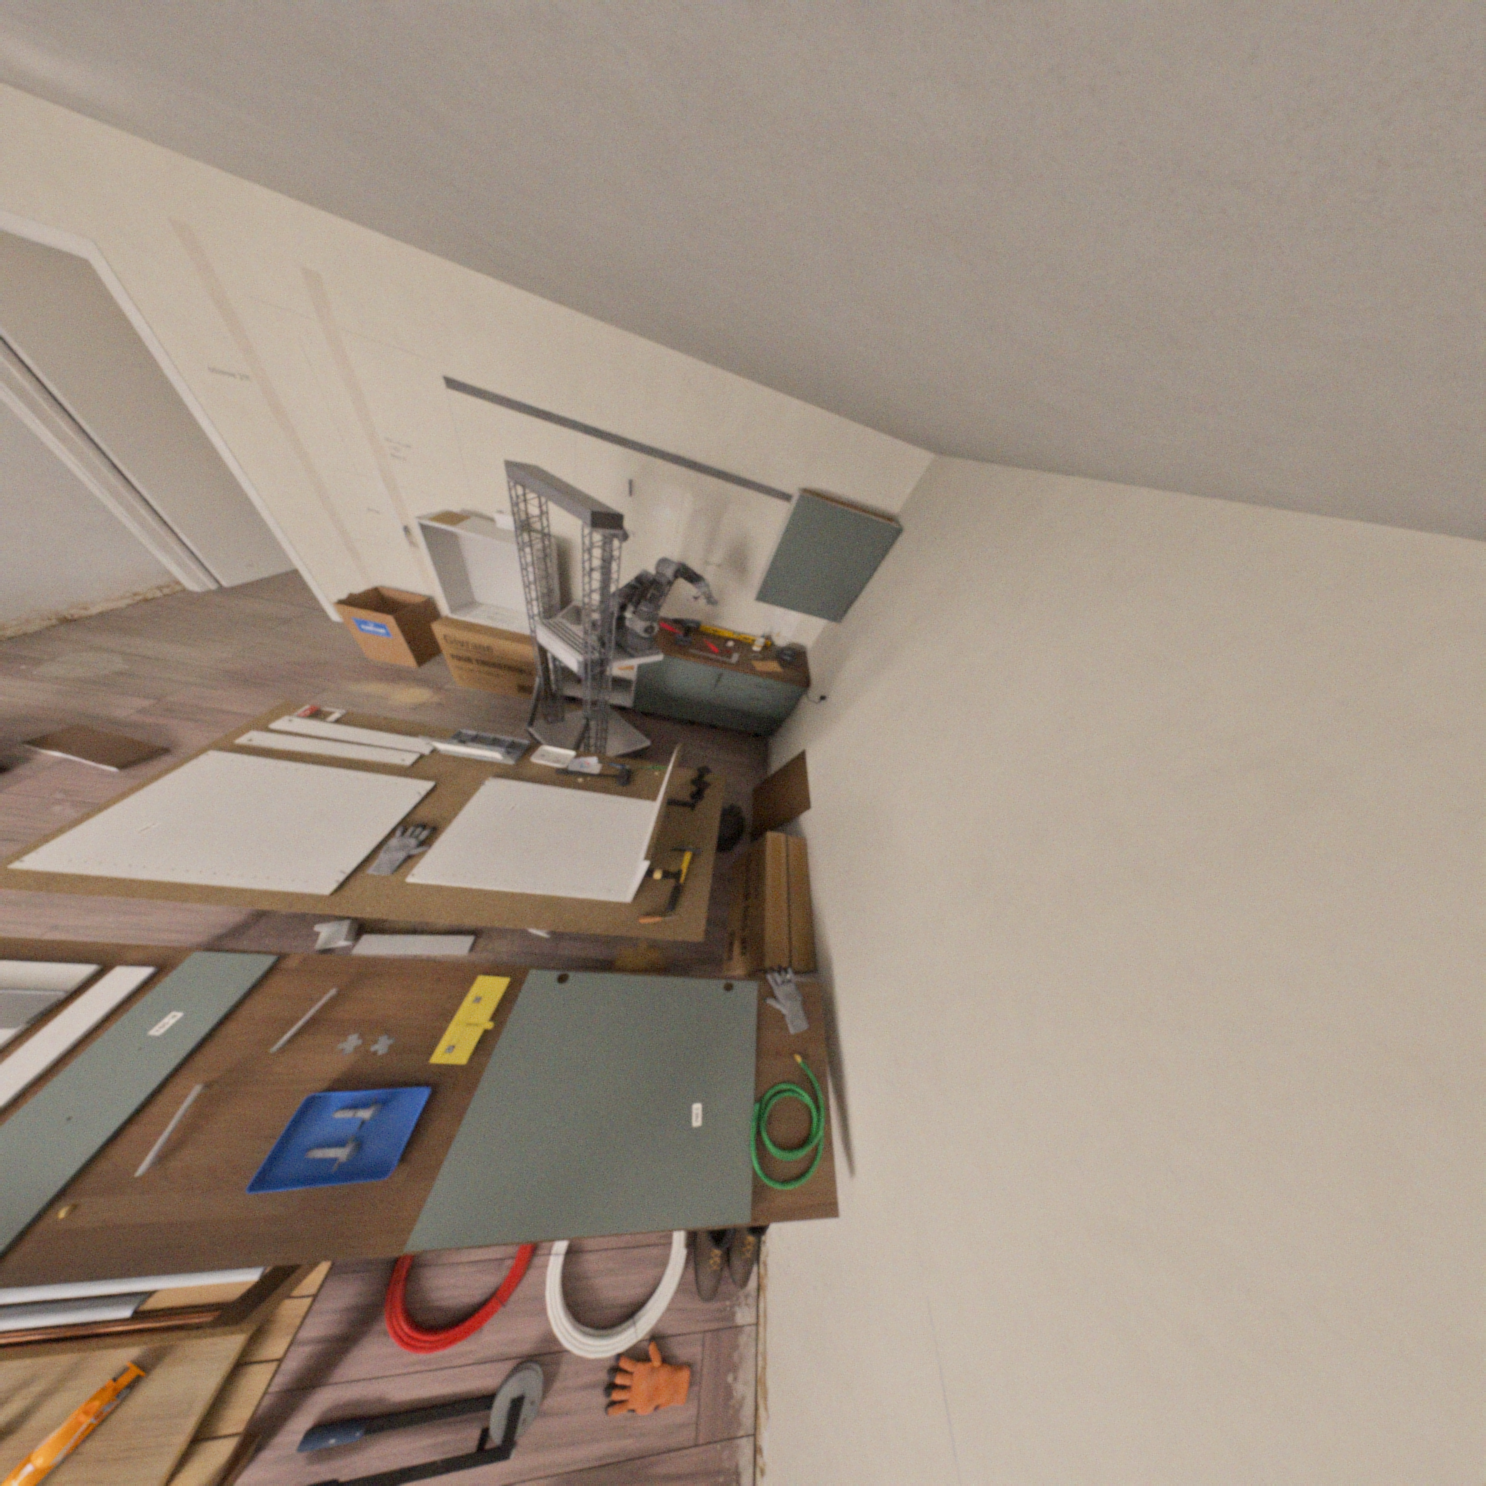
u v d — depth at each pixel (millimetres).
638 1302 1177
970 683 1210
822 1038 1230
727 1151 972
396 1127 864
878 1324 848
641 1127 961
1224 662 644
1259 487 566
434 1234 771
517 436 2005
